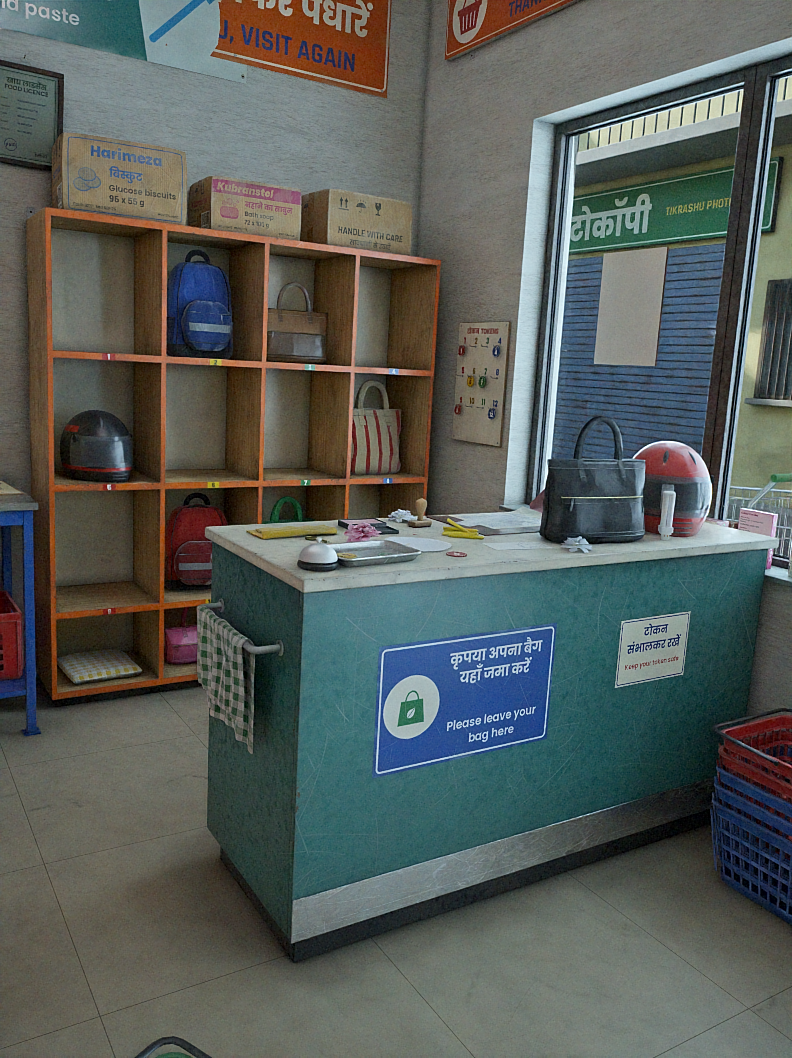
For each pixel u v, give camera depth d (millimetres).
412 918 2079
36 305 3085
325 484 3593
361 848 1938
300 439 3910
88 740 2965
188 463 3662
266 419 3809
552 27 3220
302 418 3897
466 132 3690
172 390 3573
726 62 2633
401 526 2340
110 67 3248
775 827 2151
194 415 3640
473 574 1927
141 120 3337
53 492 3046
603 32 3007
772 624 2549
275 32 3537
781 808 2134
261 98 3558
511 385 3512
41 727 3046
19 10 3062
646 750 2387
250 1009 1780
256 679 1980
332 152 3757
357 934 2001
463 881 2111
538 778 2188
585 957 1996
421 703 1953
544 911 2159
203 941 1979
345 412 3618
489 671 2040
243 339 3506
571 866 2342
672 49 2762
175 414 3597
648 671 2333
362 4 3705
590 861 2378
